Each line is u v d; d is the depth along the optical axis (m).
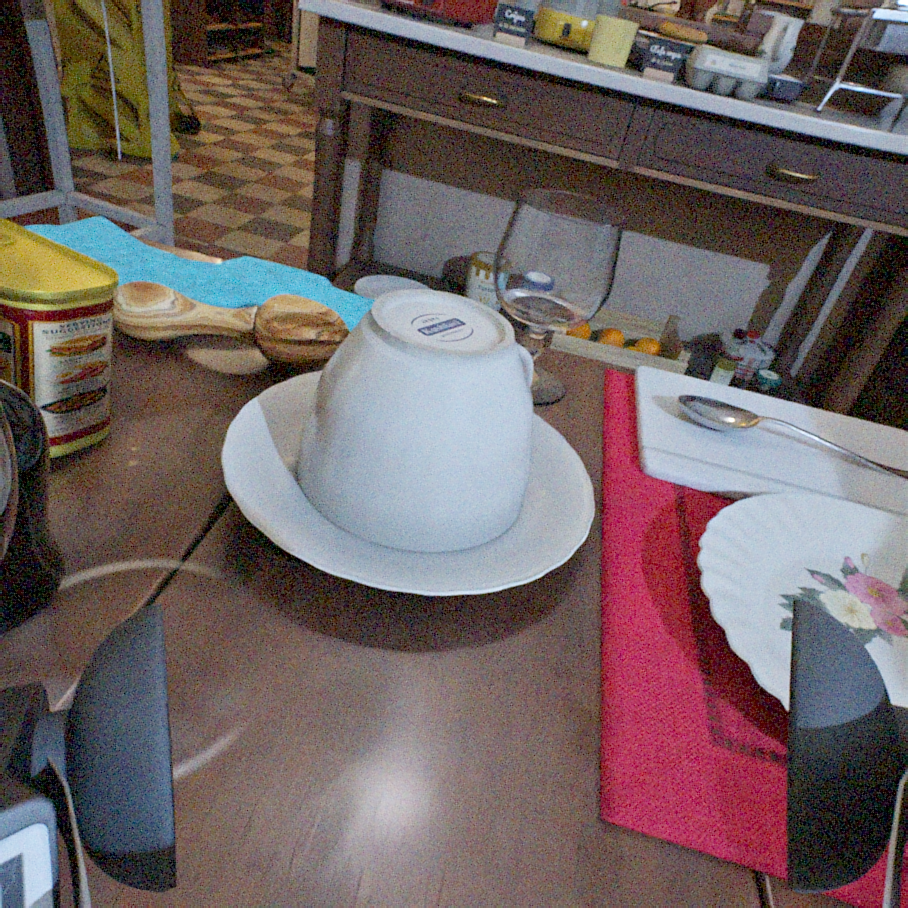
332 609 0.298
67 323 0.308
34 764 0.098
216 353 0.451
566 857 0.234
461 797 0.243
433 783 0.245
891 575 0.385
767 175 1.535
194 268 0.510
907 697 0.315
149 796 0.091
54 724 0.102
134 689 0.095
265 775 0.236
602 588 0.338
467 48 1.464
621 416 0.485
